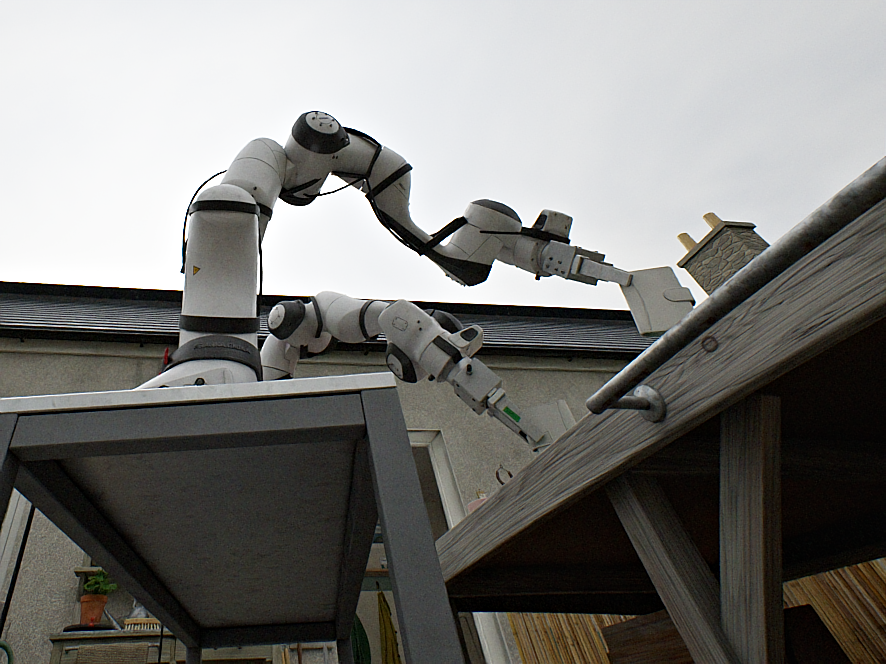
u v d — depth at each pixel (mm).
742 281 438
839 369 587
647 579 1192
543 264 976
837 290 436
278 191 973
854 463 703
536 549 1074
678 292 795
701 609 571
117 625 2752
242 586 966
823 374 594
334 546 809
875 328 529
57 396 487
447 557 1014
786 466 686
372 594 5467
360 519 622
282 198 1106
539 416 894
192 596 1006
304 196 1096
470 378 943
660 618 783
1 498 441
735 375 506
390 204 1075
